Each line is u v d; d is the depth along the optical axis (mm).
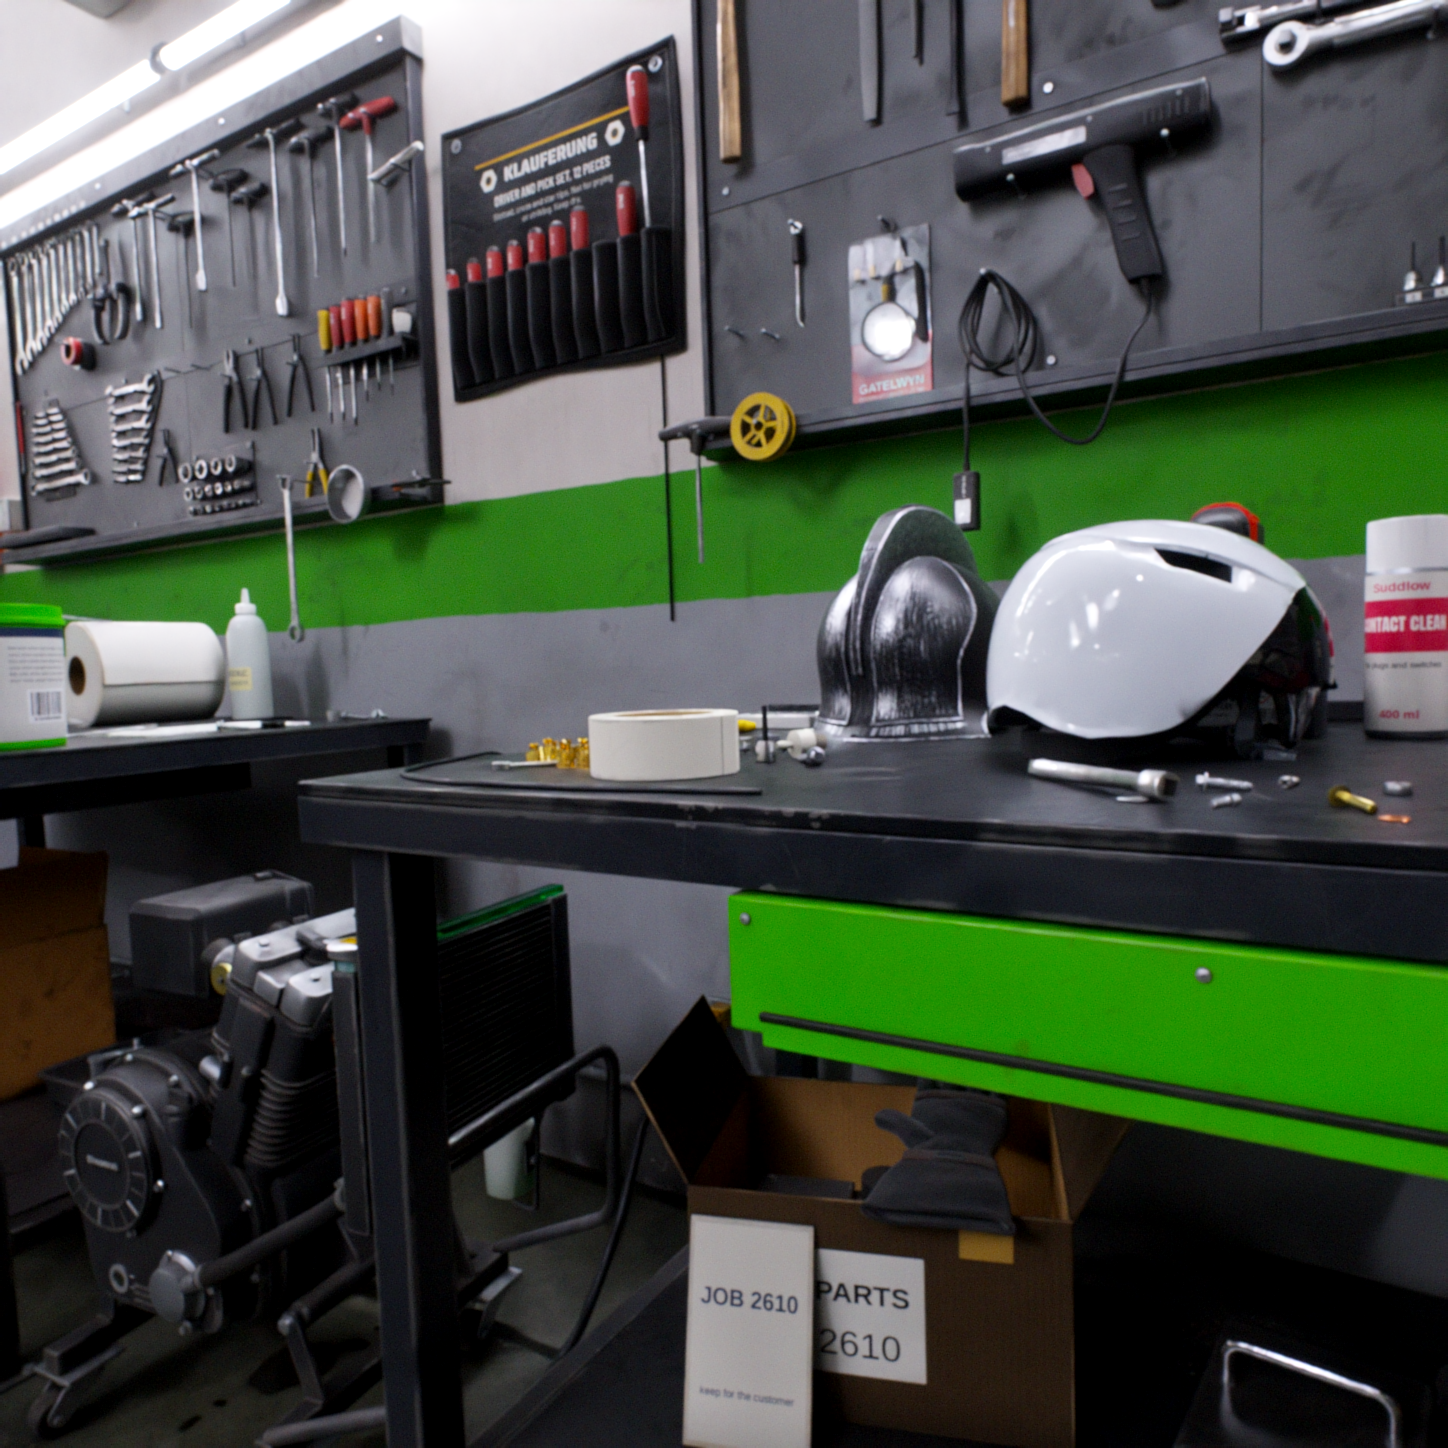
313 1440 1123
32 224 2536
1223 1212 1302
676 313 1613
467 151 1823
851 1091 1211
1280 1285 1147
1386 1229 1208
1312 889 463
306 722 1823
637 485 1693
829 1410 966
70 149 2513
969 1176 947
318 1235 1233
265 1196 1186
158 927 1282
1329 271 1143
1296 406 1189
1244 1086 483
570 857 697
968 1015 552
